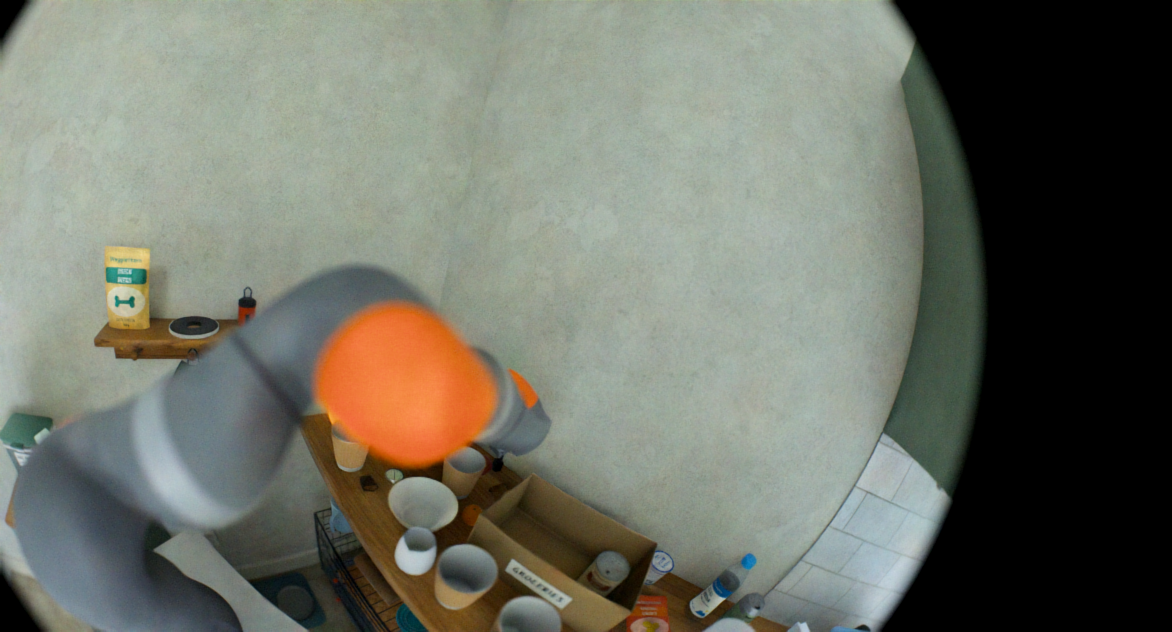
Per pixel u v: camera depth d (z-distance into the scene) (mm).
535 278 770
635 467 544
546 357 739
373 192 766
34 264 173
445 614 339
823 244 266
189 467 128
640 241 568
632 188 575
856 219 195
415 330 203
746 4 237
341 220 732
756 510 314
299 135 582
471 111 882
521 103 795
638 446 547
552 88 711
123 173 319
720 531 361
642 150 548
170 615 100
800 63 200
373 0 530
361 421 182
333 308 217
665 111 492
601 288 638
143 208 381
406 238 883
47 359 222
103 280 341
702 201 460
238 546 699
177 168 413
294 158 596
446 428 195
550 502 578
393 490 561
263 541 775
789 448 294
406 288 251
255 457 170
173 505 115
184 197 446
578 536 521
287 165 590
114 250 324
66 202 220
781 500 276
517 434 441
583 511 522
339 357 192
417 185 849
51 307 230
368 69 621
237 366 188
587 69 623
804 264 303
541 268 757
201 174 458
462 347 234
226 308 586
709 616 251
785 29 188
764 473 324
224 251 550
